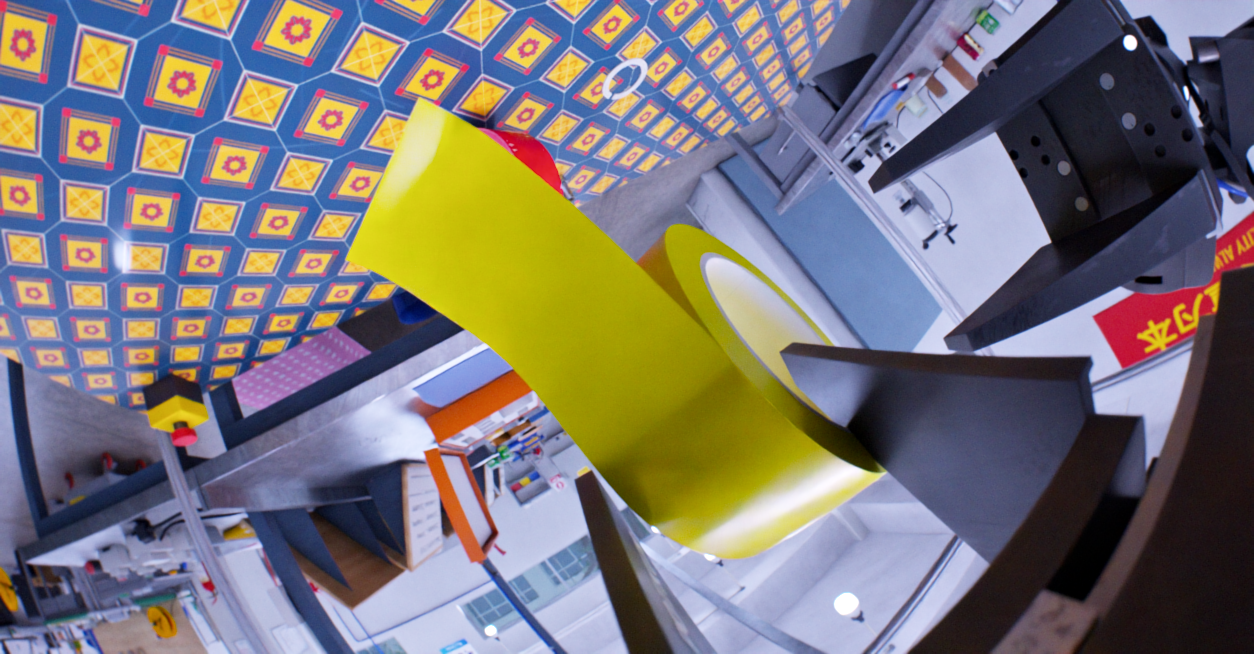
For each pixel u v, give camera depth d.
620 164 0.719
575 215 0.082
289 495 0.605
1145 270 0.083
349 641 3.706
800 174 1.741
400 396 0.601
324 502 0.730
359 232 0.077
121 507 0.260
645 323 0.082
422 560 0.965
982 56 1.423
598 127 0.592
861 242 3.422
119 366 0.253
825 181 1.979
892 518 3.043
